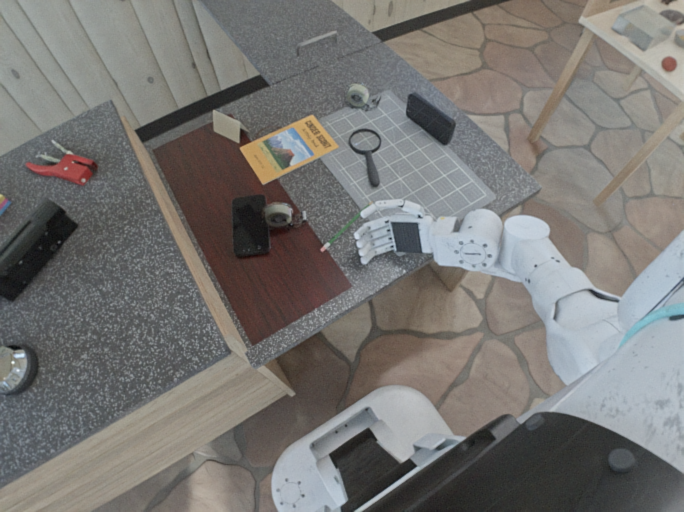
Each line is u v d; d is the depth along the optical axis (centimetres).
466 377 144.5
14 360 50.8
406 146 94.9
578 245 170.1
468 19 249.3
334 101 102.4
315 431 101.6
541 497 8.2
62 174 68.9
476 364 146.4
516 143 197.1
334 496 78.4
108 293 60.4
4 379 49.4
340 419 102.5
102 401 52.9
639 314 18.9
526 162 191.4
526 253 59.2
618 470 7.7
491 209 87.2
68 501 88.3
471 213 69.5
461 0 240.0
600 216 177.5
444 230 67.6
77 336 57.1
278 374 114.0
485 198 88.2
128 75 162.9
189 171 91.5
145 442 83.3
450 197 88.2
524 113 207.6
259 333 74.1
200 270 70.5
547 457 9.2
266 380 99.7
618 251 169.0
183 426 91.0
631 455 7.8
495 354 148.1
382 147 94.7
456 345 149.8
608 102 215.1
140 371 55.0
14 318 58.2
